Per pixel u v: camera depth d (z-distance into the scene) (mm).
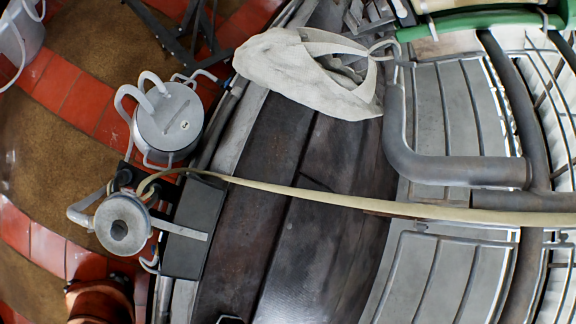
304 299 740
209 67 1038
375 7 707
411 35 284
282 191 352
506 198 124
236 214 541
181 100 526
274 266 620
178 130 528
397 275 1309
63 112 441
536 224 70
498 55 157
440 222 736
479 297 697
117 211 228
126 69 721
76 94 494
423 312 977
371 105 330
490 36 168
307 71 278
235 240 536
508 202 120
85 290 363
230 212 527
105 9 464
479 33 194
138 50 750
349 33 440
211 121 908
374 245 1289
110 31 561
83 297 317
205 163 735
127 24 636
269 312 598
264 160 612
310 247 755
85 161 590
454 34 770
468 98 1337
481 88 1223
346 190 942
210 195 490
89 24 417
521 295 69
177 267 406
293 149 702
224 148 718
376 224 1279
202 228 470
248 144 576
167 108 492
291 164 696
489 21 140
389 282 787
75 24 325
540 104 585
